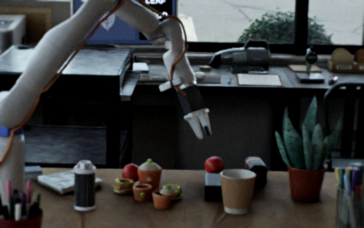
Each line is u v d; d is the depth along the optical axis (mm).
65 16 5612
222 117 5727
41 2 5603
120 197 3099
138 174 3169
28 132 4795
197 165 5786
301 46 5704
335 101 5725
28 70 2888
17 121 2897
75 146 4572
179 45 3140
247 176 3018
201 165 5787
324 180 3331
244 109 5720
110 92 4186
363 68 5498
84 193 2949
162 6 5418
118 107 4199
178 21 3161
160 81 5101
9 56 4562
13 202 2532
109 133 4225
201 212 2979
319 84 5148
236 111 5721
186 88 3141
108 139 4231
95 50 4778
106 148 4240
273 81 5170
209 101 5704
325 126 4467
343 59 5511
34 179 3254
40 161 4318
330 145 3141
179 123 5728
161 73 5331
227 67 5550
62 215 2921
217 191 3103
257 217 2948
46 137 4713
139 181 3176
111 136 4228
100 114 5687
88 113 5685
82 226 2833
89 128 4897
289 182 3122
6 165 2928
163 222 2884
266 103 5716
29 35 5606
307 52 5278
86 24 2905
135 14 3036
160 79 5103
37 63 2887
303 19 5670
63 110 5636
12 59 4491
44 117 5058
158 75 5180
